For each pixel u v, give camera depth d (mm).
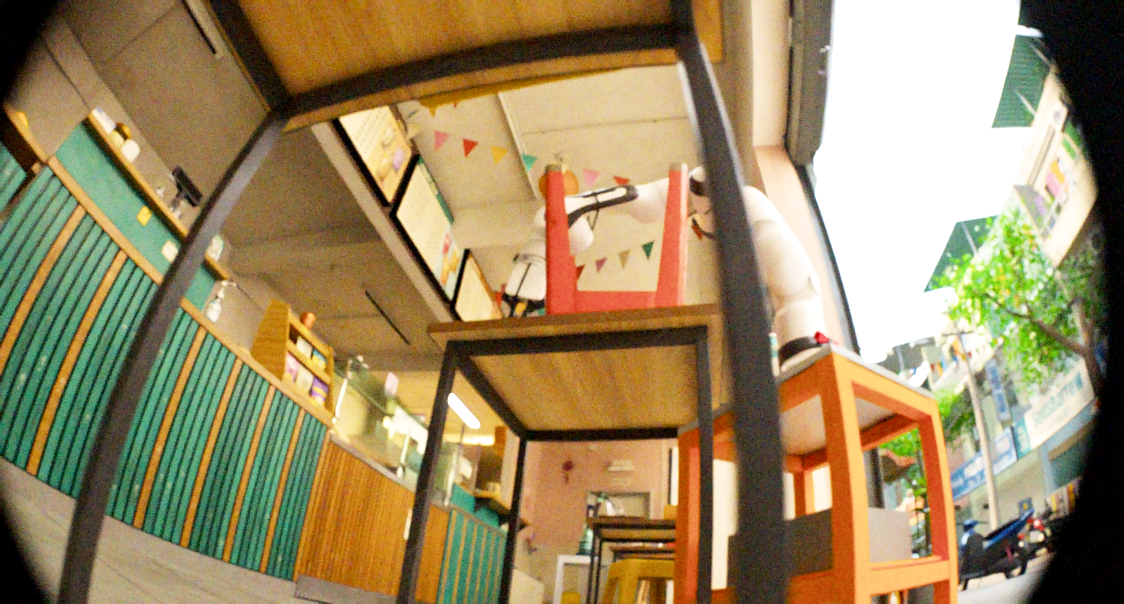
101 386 1121
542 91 3270
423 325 6011
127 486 1157
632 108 3297
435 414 985
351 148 2869
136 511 1173
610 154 3663
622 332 975
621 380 1151
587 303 1045
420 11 488
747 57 2400
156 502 1262
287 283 5592
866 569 480
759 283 266
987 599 1435
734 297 264
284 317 2235
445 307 4184
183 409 1455
